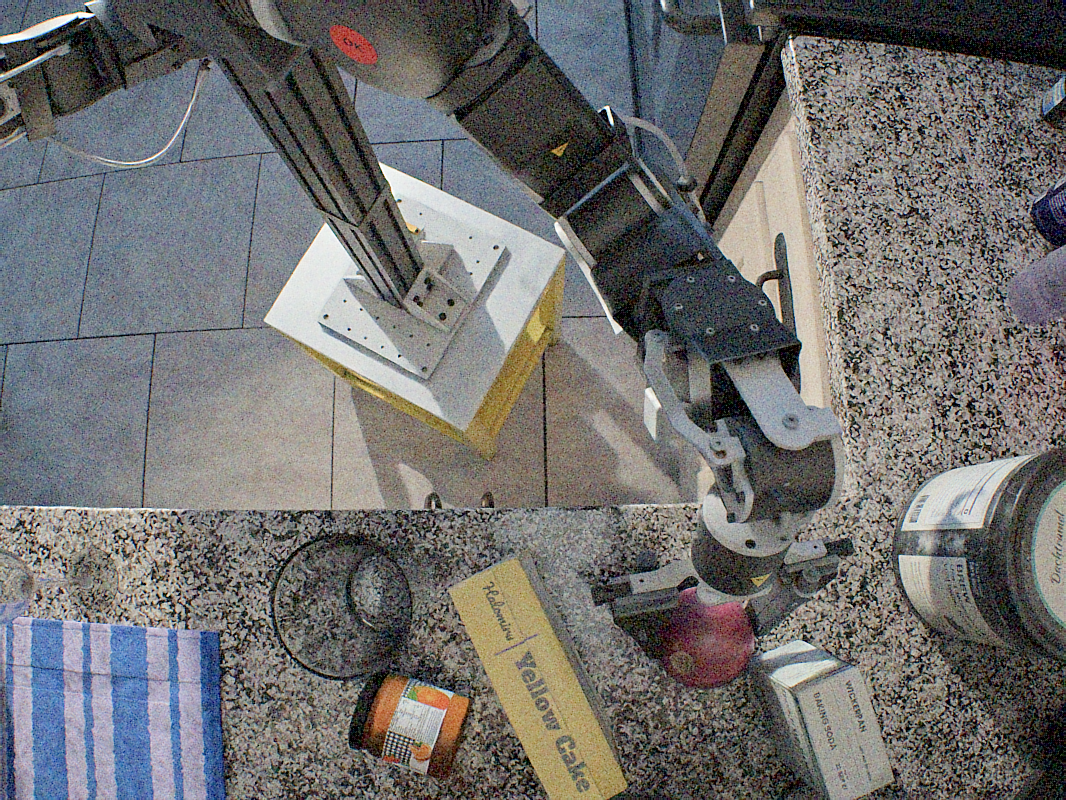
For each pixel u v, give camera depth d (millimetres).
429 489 1456
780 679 457
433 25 304
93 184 1591
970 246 599
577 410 1485
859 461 563
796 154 704
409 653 536
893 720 524
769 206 764
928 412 570
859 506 556
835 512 555
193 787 509
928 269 594
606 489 1456
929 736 521
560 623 493
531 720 348
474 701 529
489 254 1037
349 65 354
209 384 1495
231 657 534
